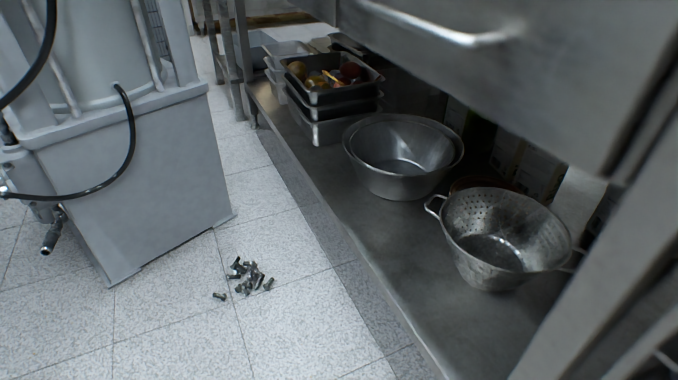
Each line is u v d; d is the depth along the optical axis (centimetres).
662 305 71.8
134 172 94.9
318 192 102.1
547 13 28.3
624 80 24.6
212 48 209.5
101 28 79.2
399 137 110.6
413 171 107.3
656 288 75.1
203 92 98.9
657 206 25.9
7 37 67.2
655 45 22.6
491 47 32.7
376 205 96.3
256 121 176.9
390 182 89.3
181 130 99.6
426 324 68.7
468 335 66.9
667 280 76.7
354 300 100.7
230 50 163.4
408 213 93.8
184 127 99.8
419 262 80.8
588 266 31.9
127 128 88.8
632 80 24.2
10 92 69.4
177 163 103.0
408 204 96.6
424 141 107.7
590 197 98.8
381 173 87.3
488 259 78.3
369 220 91.7
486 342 65.8
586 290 32.7
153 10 175.5
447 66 40.2
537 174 92.3
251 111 172.2
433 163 104.8
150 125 92.7
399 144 111.1
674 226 25.2
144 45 86.6
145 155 95.1
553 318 36.9
